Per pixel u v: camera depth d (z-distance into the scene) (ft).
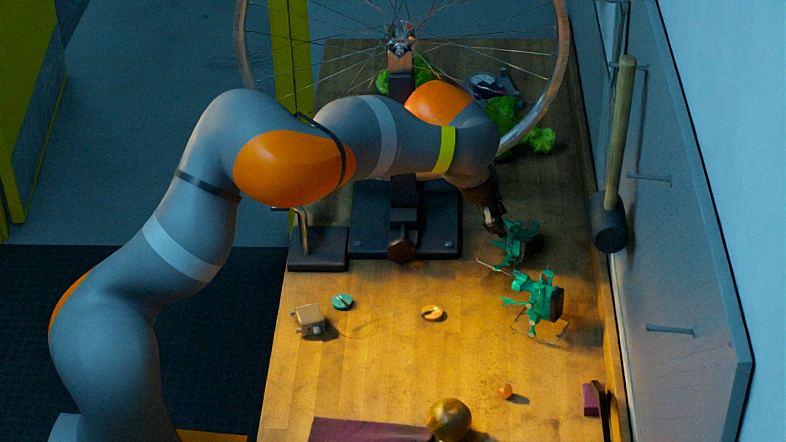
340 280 7.929
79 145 14.672
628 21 6.346
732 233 4.159
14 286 12.595
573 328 7.476
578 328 7.474
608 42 7.642
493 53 10.158
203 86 15.636
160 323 12.072
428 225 8.234
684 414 4.717
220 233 6.198
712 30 4.473
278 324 7.615
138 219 13.446
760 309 3.742
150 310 6.527
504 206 7.792
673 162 5.049
